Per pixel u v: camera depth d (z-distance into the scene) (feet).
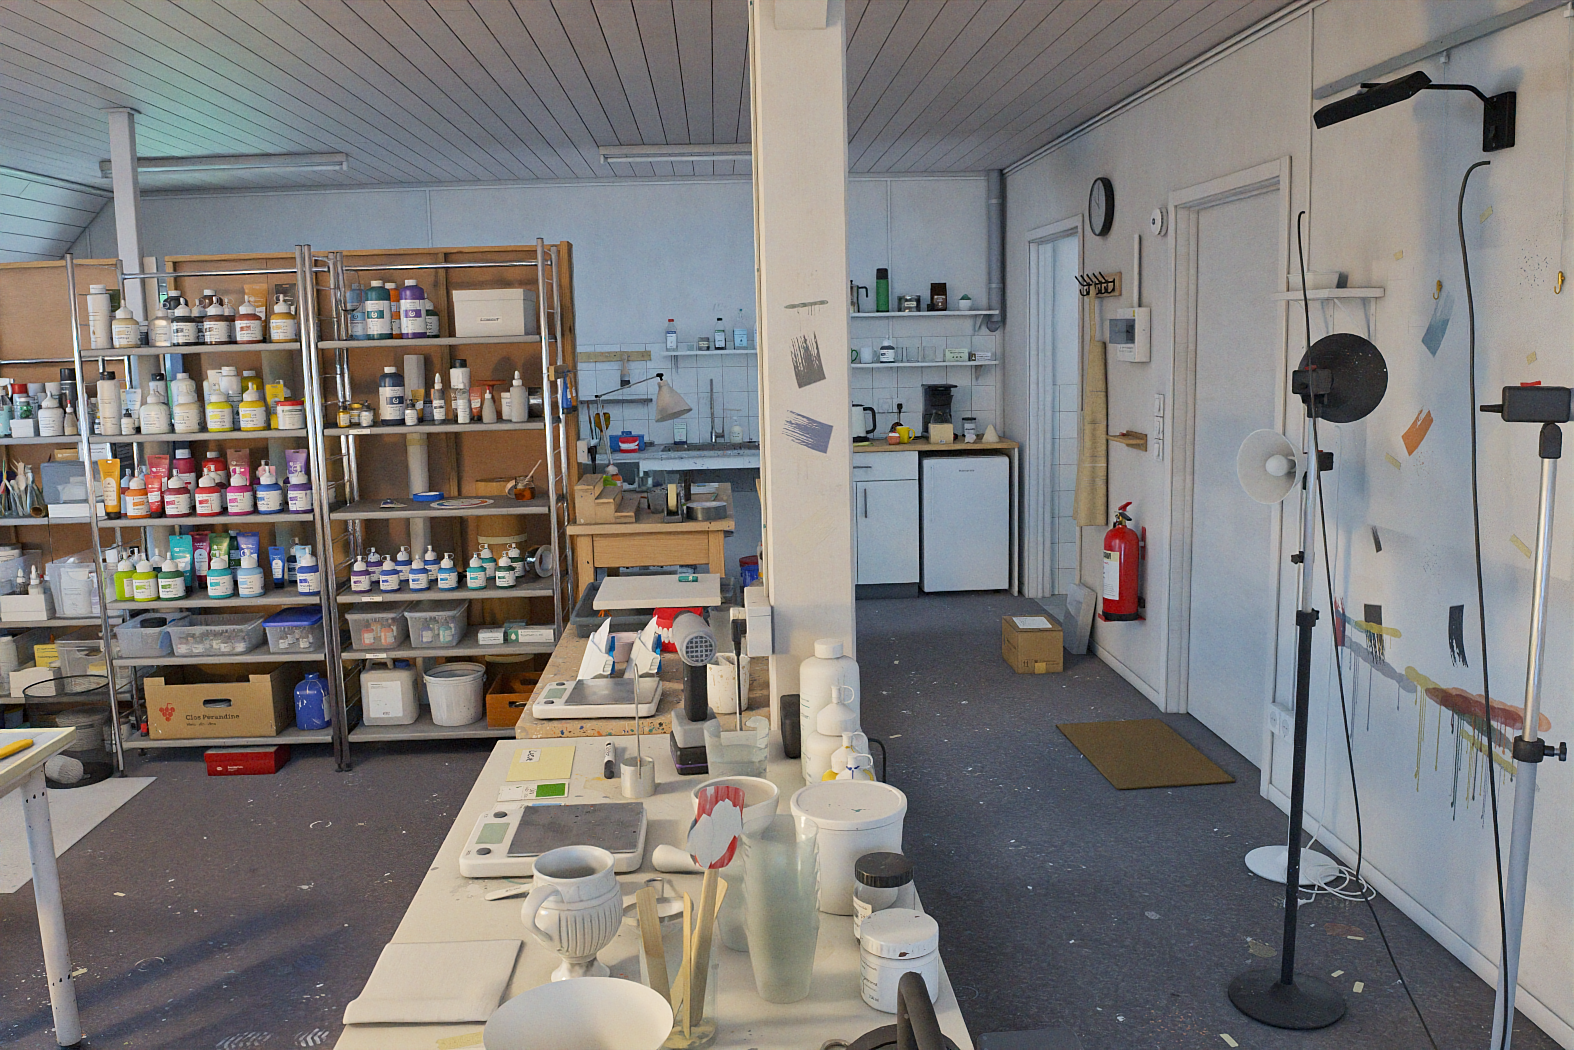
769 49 6.268
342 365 16.171
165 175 19.695
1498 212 8.830
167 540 15.475
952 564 23.439
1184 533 15.755
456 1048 3.718
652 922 3.675
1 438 14.629
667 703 7.622
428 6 11.342
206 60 13.058
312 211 23.626
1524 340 8.600
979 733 15.535
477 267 15.058
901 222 24.302
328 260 14.801
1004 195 24.215
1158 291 15.953
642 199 23.956
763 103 6.306
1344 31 10.914
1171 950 9.914
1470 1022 8.659
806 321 6.479
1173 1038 8.653
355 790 13.976
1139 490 16.962
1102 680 17.734
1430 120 9.642
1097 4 11.870
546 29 12.360
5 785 7.705
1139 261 16.533
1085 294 18.751
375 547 16.541
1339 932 10.090
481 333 14.085
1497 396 8.942
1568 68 7.978
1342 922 10.261
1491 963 9.117
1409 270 10.058
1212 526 15.079
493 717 14.707
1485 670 5.812
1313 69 11.533
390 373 14.290
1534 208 8.418
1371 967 9.503
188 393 14.055
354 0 11.038
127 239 15.622
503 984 4.066
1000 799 13.307
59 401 15.411
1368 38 10.511
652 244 24.091
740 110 17.167
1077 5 11.886
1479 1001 8.928
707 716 6.198
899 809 4.551
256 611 16.573
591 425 24.129
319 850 12.296
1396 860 10.516
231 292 15.952
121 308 13.859
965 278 24.531
